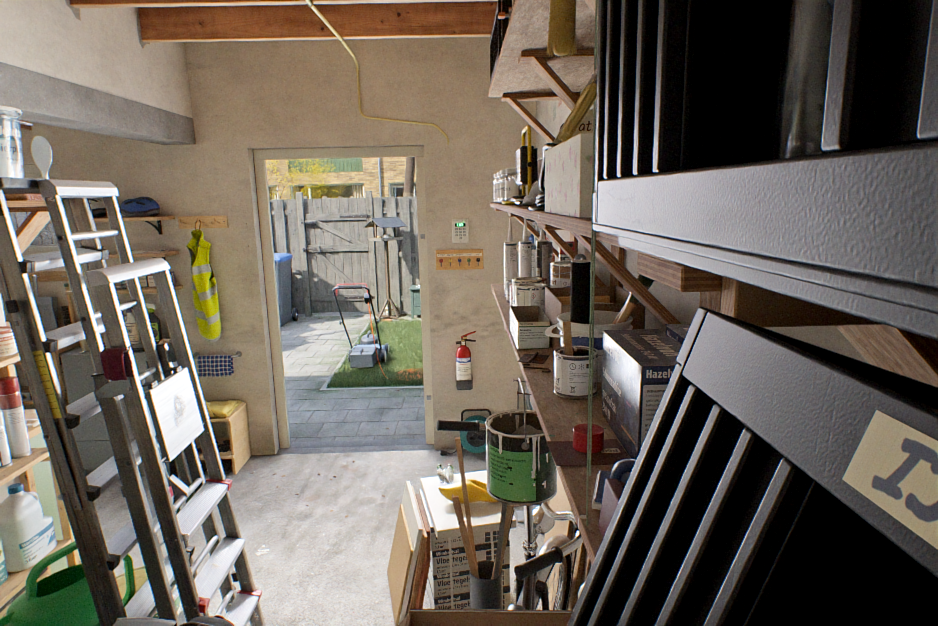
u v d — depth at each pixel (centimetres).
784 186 14.1
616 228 29.3
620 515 30.8
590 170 72.8
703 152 32.7
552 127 322.2
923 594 32.0
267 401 423.5
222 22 323.8
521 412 136.1
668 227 22.0
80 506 176.3
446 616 105.0
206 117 385.0
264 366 418.4
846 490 17.0
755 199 15.5
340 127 387.8
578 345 127.2
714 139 32.6
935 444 14.7
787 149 32.8
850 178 11.8
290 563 301.6
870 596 31.9
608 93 30.2
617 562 29.4
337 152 401.5
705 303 122.2
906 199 10.3
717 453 25.0
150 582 194.2
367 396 553.6
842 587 31.8
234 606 230.6
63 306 402.3
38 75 242.9
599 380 127.8
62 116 257.1
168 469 400.5
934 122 9.7
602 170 32.8
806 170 13.2
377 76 382.1
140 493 188.8
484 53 380.6
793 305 37.4
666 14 21.9
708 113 32.3
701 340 28.3
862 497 16.3
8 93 226.3
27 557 212.9
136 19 319.8
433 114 387.4
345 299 936.2
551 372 135.8
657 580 26.2
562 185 85.2
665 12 21.9
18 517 209.8
